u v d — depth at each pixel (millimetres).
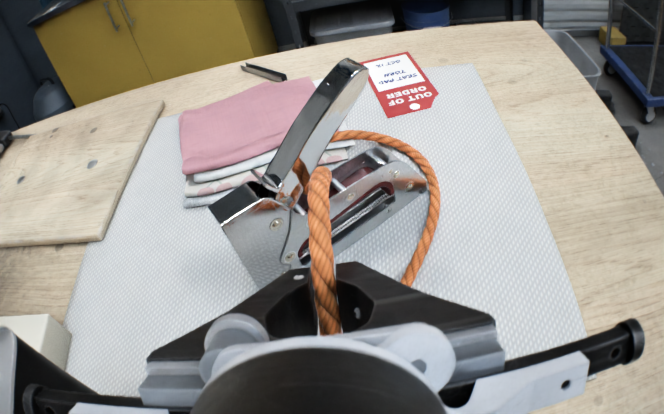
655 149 1425
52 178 542
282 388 63
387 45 589
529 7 2051
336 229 366
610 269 289
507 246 332
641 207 316
